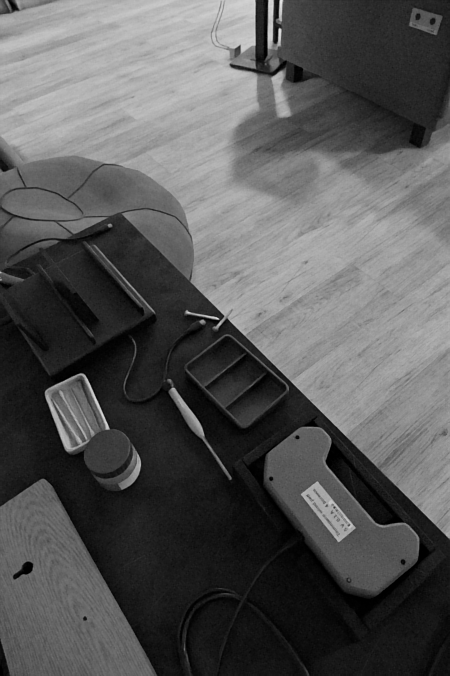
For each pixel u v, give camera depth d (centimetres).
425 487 107.5
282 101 216.0
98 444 45.9
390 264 150.5
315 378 126.2
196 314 61.2
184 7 295.8
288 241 159.2
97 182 137.5
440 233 158.2
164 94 225.2
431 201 168.4
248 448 50.3
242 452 50.0
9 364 58.3
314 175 180.7
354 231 160.6
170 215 134.7
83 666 37.9
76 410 53.5
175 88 228.4
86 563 42.6
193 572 43.2
